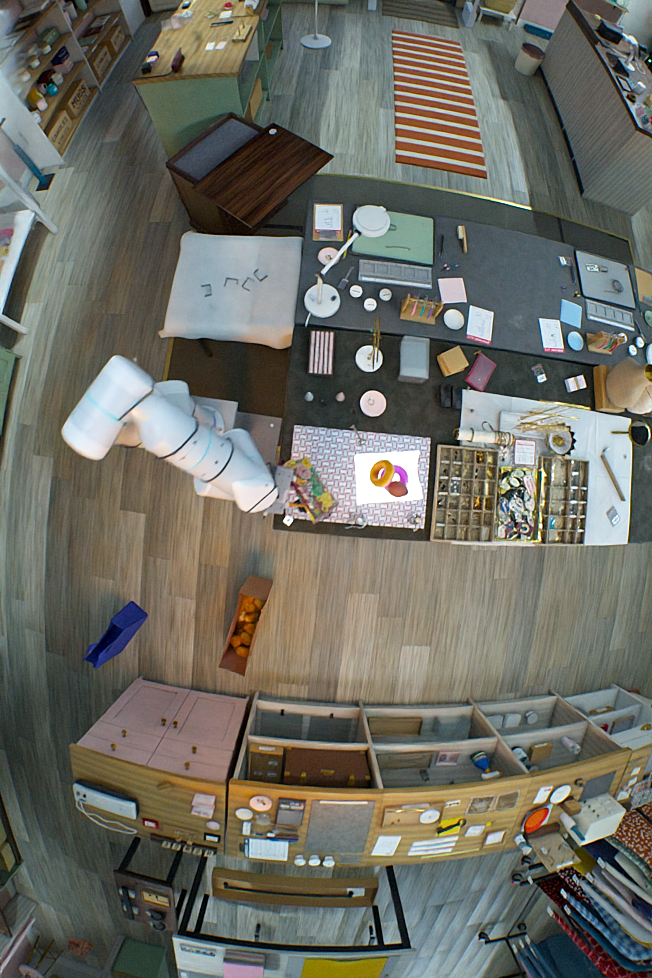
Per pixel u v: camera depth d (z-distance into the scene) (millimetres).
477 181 2632
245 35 1748
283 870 1907
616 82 1802
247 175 1888
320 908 1821
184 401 1075
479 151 2673
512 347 1510
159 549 2271
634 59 1880
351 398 1481
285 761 1615
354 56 2851
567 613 2203
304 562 2265
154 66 1739
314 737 1997
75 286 2509
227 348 2439
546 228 2583
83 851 1872
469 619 2211
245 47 1753
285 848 1201
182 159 1970
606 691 2017
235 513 2304
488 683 2146
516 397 1483
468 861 1892
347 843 1204
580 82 2255
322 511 1223
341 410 1475
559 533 1402
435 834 1208
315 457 1450
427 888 1847
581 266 1565
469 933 1692
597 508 1419
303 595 2238
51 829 1897
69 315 2478
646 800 1161
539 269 1562
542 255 1573
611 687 2093
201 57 1743
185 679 2157
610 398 1405
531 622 2200
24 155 2272
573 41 2148
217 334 1731
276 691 2151
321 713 2021
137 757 1345
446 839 1200
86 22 2436
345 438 1459
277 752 1590
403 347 1508
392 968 1005
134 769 1262
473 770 1611
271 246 1749
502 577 2245
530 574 2245
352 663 2178
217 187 1877
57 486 2319
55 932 1587
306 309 1527
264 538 2284
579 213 2614
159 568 2255
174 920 1416
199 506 2308
